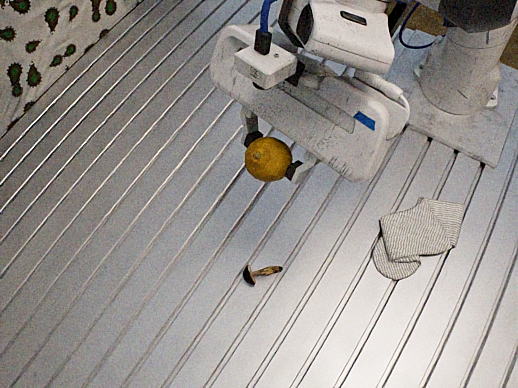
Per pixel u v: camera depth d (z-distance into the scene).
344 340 0.610
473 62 0.656
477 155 0.717
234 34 0.368
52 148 0.846
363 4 0.284
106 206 0.763
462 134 0.739
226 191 0.762
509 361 0.573
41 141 0.869
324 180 0.741
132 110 0.869
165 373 0.612
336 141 0.349
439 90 0.749
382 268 0.650
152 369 0.617
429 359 0.581
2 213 0.793
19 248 0.741
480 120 0.750
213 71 0.410
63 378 0.621
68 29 0.904
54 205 0.777
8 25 0.768
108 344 0.641
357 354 0.609
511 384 0.548
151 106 0.868
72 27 0.911
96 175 0.799
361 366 0.589
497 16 0.295
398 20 0.299
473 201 0.691
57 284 0.712
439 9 0.327
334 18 0.268
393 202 0.707
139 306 0.668
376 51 0.266
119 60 0.961
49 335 0.664
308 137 0.366
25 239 0.749
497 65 0.685
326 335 0.627
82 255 0.721
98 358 0.632
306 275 0.664
